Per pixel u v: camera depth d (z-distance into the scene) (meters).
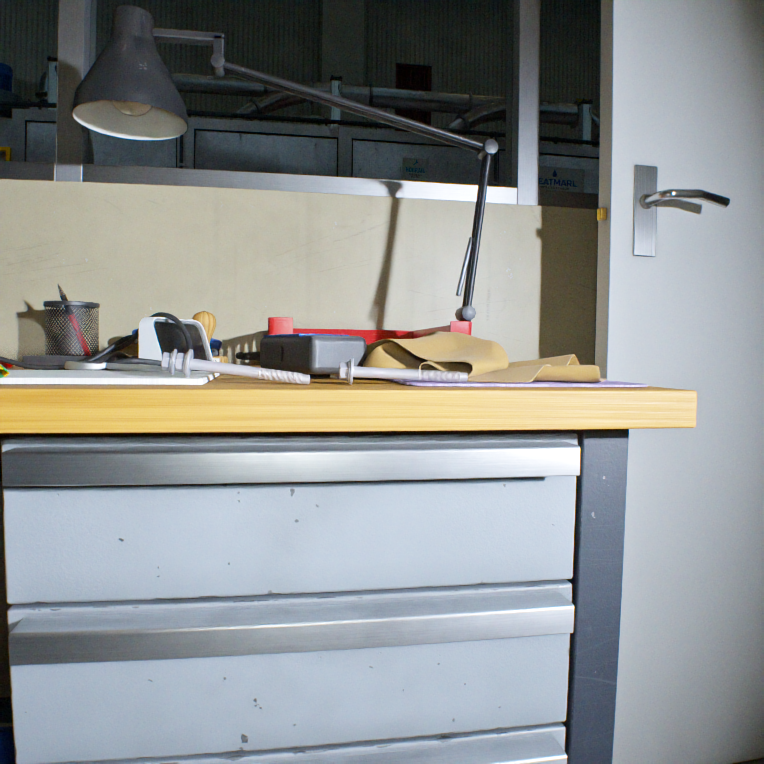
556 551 0.476
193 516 0.429
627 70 0.982
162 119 0.883
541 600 0.461
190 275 1.062
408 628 0.432
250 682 0.442
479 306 1.151
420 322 1.134
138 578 0.425
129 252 1.043
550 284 1.172
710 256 1.030
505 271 1.156
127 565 0.423
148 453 0.397
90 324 0.995
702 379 1.039
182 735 0.435
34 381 0.402
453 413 0.414
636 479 1.023
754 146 1.038
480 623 0.441
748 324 1.052
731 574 1.072
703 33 1.007
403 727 0.463
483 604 0.453
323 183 1.106
